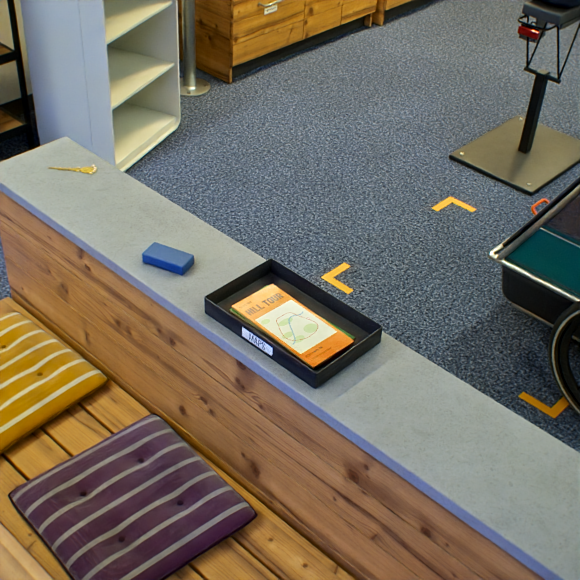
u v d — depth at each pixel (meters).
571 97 4.524
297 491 1.814
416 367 1.702
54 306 2.261
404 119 4.264
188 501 1.865
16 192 2.111
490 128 4.231
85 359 2.244
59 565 1.782
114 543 1.778
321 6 4.686
